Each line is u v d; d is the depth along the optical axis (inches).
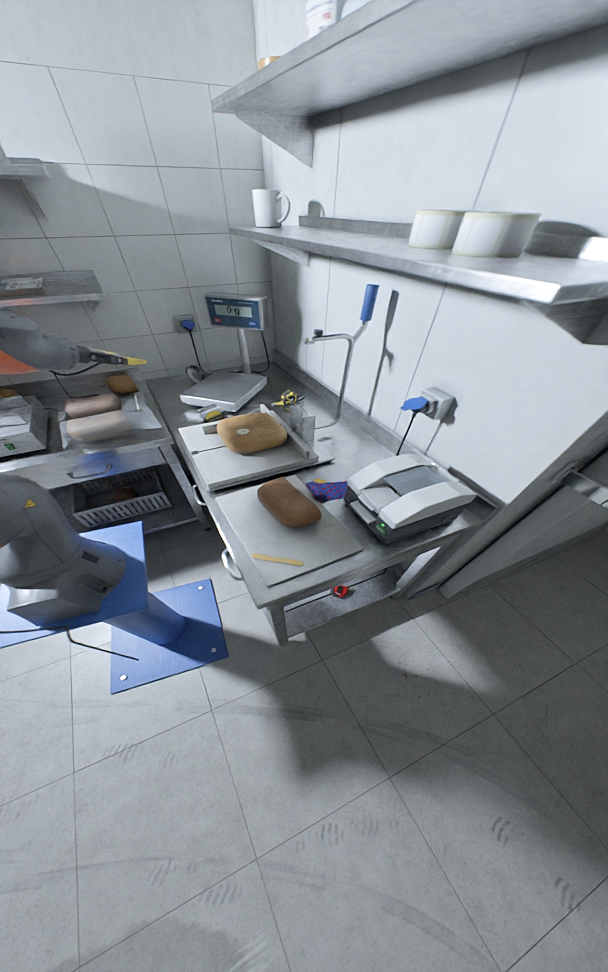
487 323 26.20
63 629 28.65
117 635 54.81
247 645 54.13
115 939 32.63
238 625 56.65
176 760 43.03
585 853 37.10
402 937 32.81
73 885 35.17
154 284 50.03
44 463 42.08
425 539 32.91
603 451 28.46
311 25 21.84
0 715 46.65
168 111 37.31
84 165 38.09
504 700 48.39
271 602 28.10
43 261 43.23
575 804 40.10
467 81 20.87
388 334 36.46
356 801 40.19
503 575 64.48
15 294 37.80
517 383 26.08
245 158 42.83
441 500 28.34
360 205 32.43
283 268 50.45
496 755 43.59
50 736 44.86
